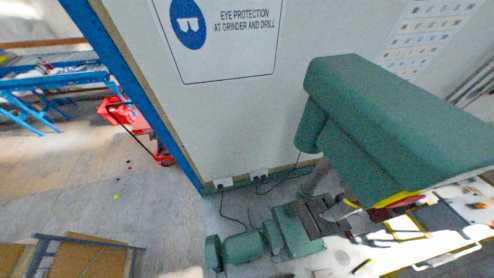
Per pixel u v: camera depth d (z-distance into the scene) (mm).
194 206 1810
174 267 1451
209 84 386
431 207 595
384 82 238
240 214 807
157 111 426
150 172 2104
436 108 196
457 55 510
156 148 2082
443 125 176
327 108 290
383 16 358
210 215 805
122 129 2644
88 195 1900
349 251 703
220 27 301
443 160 154
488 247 1542
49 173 2100
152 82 351
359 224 741
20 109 3013
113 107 2812
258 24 312
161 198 1873
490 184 924
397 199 232
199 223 1693
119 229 1658
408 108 196
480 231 753
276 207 795
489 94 722
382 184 238
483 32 462
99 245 1080
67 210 1786
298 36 348
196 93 397
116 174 2086
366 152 233
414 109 195
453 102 688
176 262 1475
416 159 172
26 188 1962
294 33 341
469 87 623
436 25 407
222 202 848
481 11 407
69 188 1960
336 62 286
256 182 862
